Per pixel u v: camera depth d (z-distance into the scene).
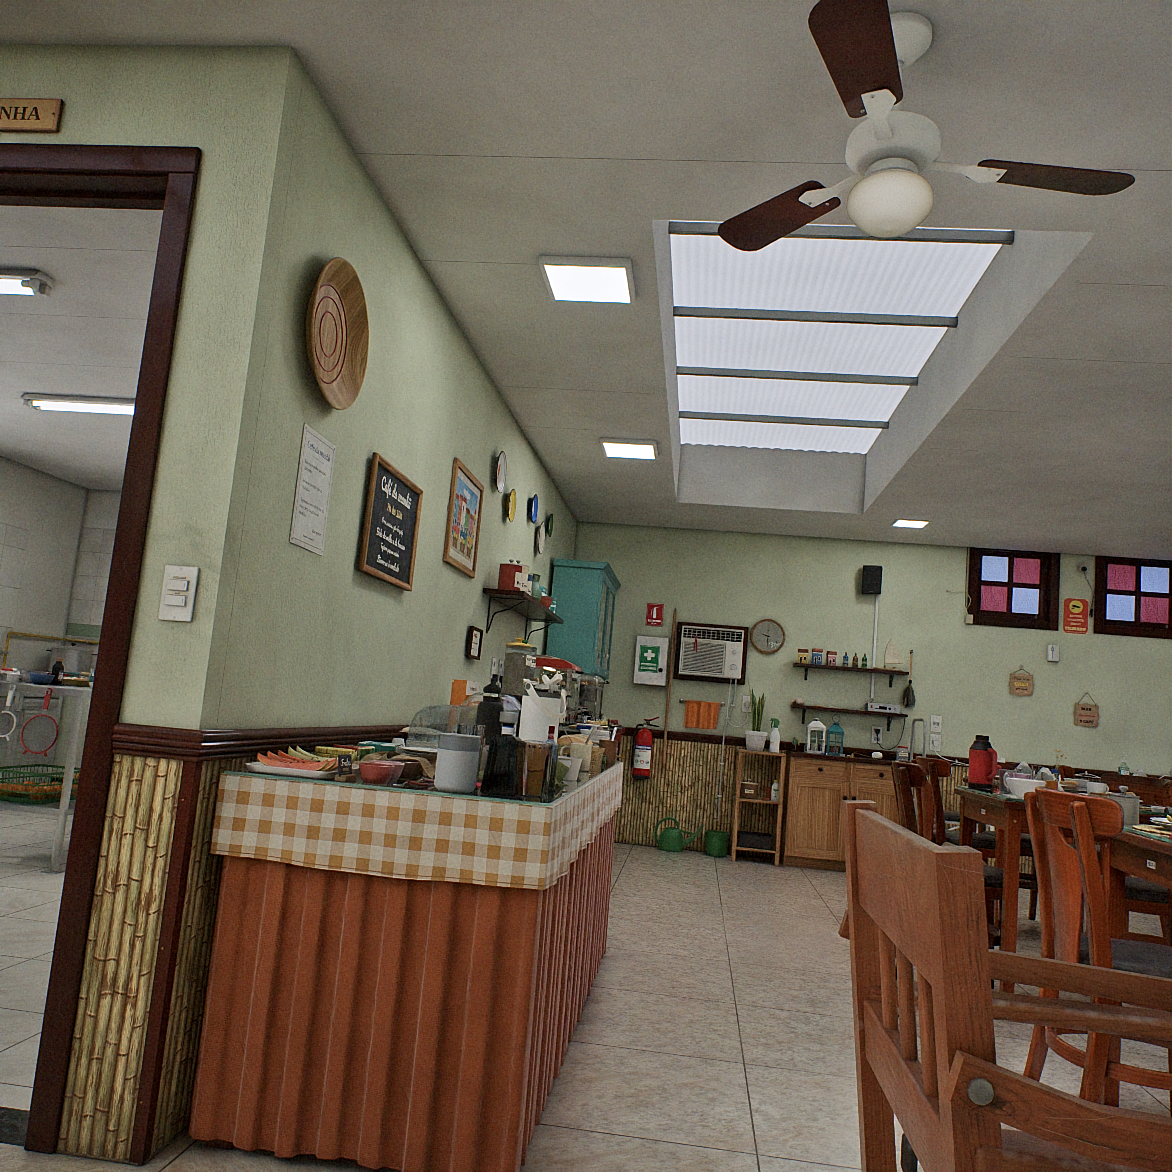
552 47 2.172
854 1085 2.743
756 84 2.236
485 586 4.653
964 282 4.021
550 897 2.208
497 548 4.856
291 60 2.253
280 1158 2.031
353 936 2.043
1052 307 3.231
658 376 4.226
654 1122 2.375
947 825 7.097
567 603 6.481
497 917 2.016
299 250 2.369
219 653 2.123
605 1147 2.216
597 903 3.424
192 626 2.090
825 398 5.556
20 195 2.364
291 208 2.308
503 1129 1.970
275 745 2.403
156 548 2.123
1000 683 7.188
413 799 2.051
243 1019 2.059
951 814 6.724
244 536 2.196
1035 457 4.917
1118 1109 0.522
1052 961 0.895
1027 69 2.106
